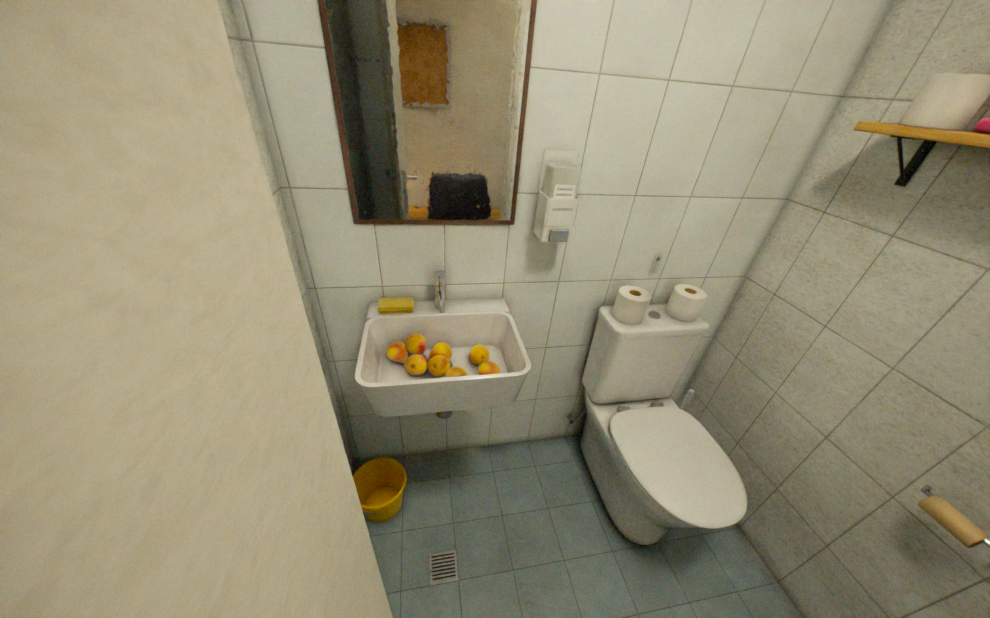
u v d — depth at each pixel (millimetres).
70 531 63
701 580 1316
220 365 105
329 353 1247
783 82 1000
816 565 1191
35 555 57
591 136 989
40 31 59
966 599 855
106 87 70
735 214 1225
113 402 71
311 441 174
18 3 56
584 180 1057
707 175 1121
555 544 1382
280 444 142
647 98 959
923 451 917
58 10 62
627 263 1260
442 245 1093
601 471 1512
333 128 867
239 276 115
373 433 1528
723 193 1169
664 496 1089
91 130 67
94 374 67
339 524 217
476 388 935
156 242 82
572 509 1500
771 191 1198
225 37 109
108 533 70
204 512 97
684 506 1067
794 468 1247
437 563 1299
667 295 1382
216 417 103
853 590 1088
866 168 1004
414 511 1447
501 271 1184
